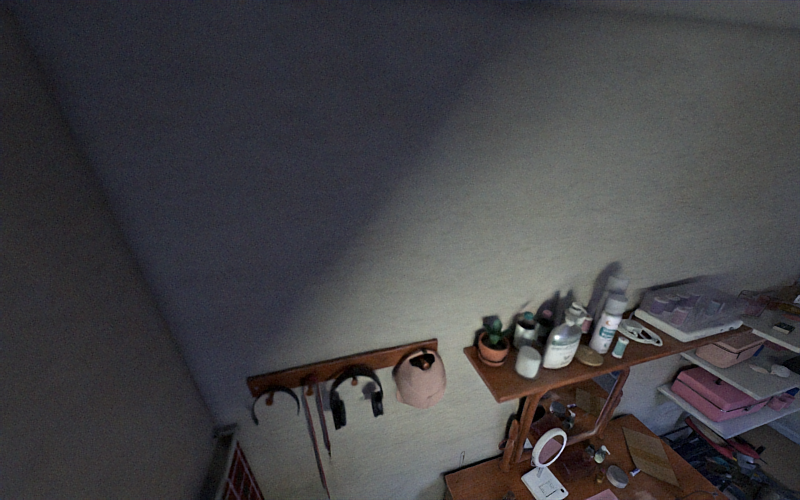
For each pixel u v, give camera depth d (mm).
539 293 864
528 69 566
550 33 548
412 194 616
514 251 764
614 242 854
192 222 525
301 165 532
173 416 577
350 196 582
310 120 504
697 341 874
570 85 604
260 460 856
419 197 623
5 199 326
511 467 1182
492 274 779
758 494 819
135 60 412
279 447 854
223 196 520
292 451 877
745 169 869
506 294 828
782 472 1684
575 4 525
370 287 691
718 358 1168
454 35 506
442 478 1211
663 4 535
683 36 624
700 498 1065
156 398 534
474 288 784
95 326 422
